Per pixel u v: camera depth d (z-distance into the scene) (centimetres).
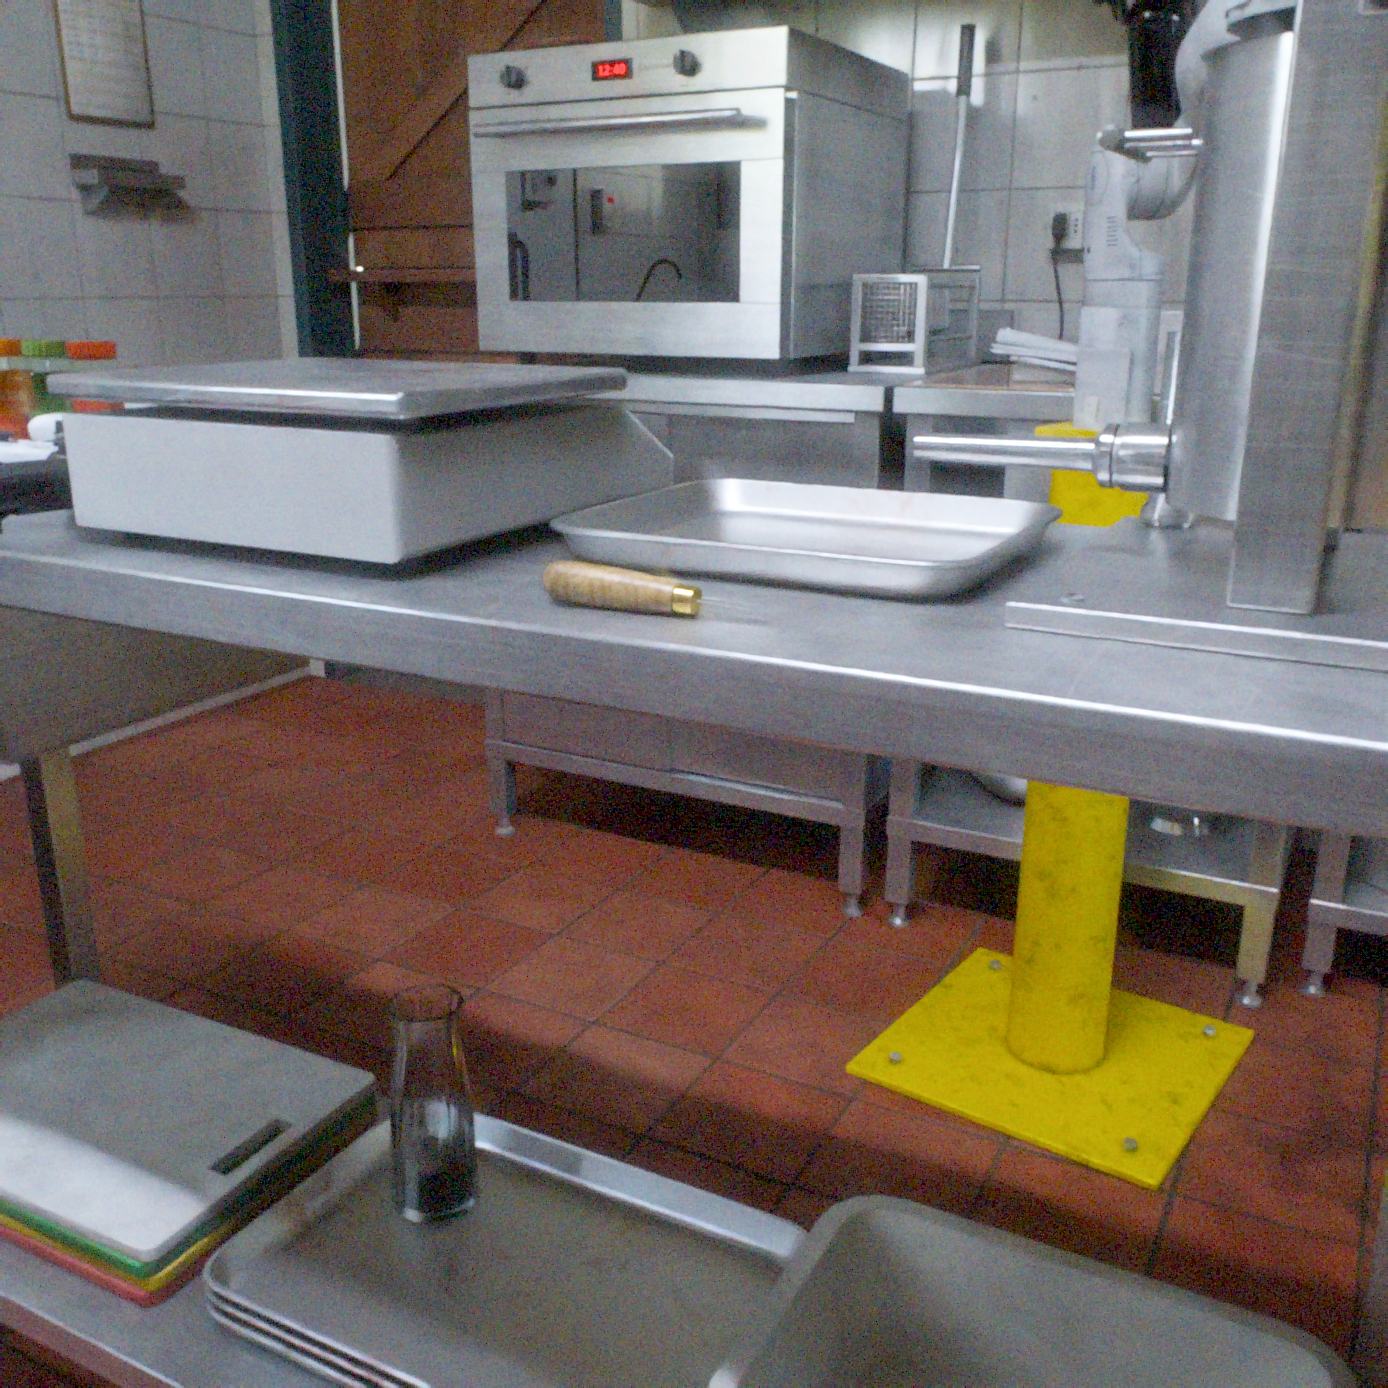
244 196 331.4
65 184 288.5
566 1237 119.9
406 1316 110.7
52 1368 135.5
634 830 268.7
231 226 329.2
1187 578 72.9
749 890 242.1
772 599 74.1
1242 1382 98.3
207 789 290.6
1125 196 152.4
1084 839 173.6
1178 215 241.3
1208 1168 166.1
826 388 206.6
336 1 334.9
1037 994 182.1
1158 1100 177.6
